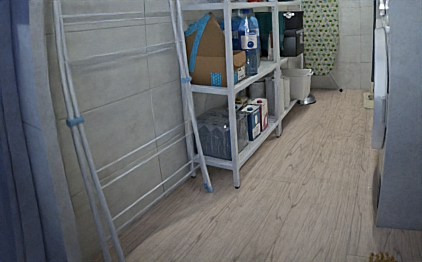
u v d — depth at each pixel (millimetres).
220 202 1086
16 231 526
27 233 542
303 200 1076
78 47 813
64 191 560
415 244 748
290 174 1296
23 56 553
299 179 1245
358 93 2492
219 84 1243
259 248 810
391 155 848
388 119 855
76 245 563
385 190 851
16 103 562
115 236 673
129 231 869
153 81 1125
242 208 1043
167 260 749
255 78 1413
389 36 925
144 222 927
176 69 1268
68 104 672
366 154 1412
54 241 555
